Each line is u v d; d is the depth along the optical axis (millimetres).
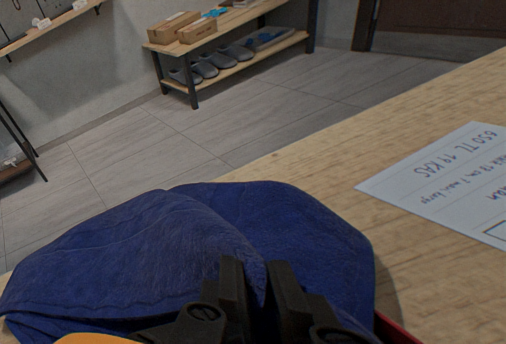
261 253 170
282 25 1795
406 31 1267
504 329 129
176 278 151
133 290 175
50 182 1784
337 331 71
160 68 1864
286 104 1414
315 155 236
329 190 210
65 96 1901
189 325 79
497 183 170
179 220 170
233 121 1487
